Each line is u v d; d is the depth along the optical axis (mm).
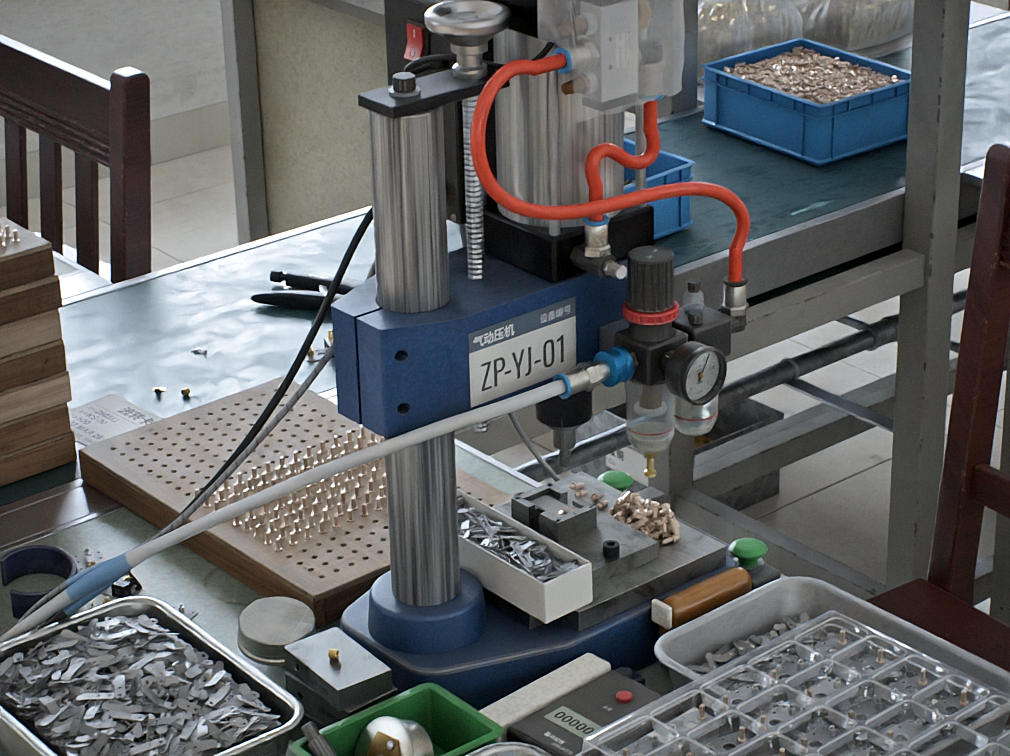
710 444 3588
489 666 1789
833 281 2737
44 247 2131
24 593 1953
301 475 1739
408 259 1684
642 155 1732
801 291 2713
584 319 1769
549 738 1707
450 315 1694
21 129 2930
